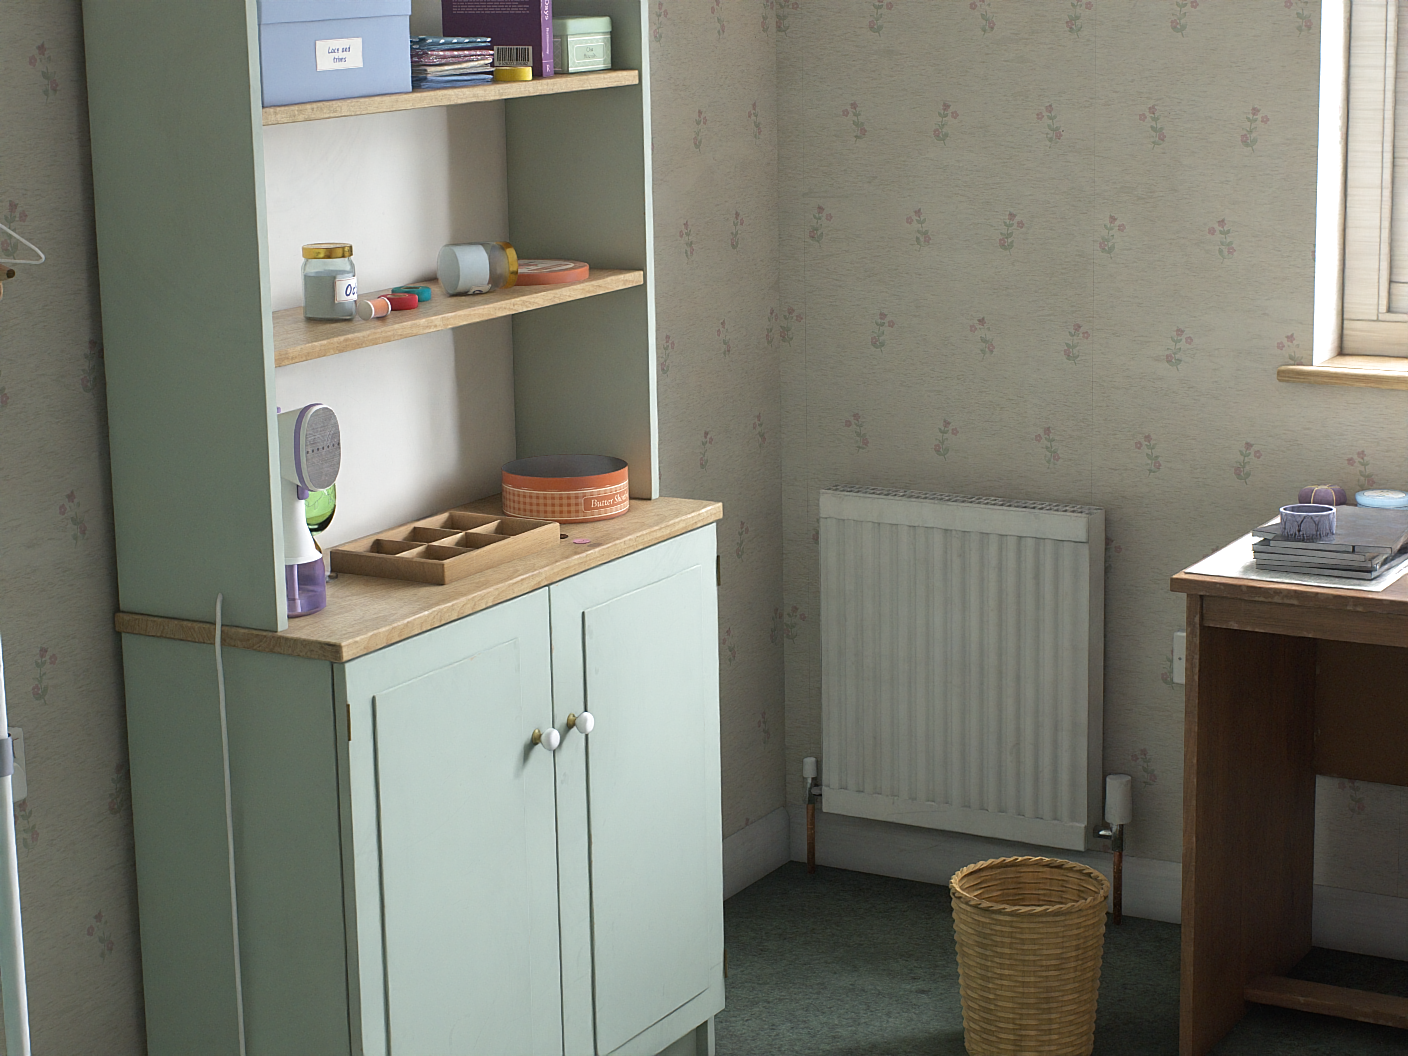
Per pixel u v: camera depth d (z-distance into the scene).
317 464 3.383
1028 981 4.107
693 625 4.016
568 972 3.810
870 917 4.806
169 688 3.456
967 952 4.155
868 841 5.019
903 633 4.808
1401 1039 4.243
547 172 4.067
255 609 3.365
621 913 3.910
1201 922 4.133
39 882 3.423
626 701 3.873
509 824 3.644
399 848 3.436
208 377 3.334
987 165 4.681
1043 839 4.747
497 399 4.129
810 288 4.888
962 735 4.790
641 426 4.068
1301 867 4.532
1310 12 4.365
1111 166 4.573
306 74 3.343
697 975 4.114
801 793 5.088
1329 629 3.930
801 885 4.972
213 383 3.332
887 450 4.872
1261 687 4.280
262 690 3.383
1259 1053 4.201
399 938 3.452
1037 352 4.698
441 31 3.931
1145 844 4.768
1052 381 4.695
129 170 3.335
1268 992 4.308
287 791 3.393
